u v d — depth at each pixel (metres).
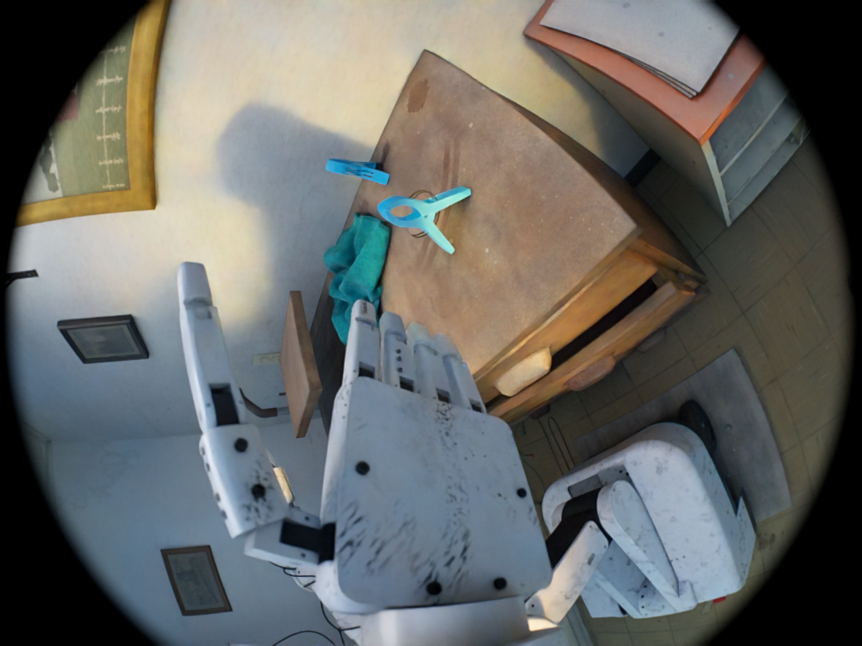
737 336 0.641
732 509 0.451
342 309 0.608
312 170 0.510
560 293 0.244
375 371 0.140
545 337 0.315
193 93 0.292
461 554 0.079
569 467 1.161
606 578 0.556
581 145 0.637
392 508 0.082
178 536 0.964
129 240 0.419
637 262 0.240
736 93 0.163
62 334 0.427
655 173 0.814
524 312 0.276
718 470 0.530
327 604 0.061
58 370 0.516
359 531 0.072
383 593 0.060
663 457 0.543
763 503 0.484
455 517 0.090
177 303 0.613
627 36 0.237
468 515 0.093
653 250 0.276
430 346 0.196
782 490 0.436
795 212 0.434
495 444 0.128
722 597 0.326
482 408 0.160
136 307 0.551
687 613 0.574
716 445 0.673
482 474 0.111
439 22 0.343
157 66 0.220
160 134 0.312
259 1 0.225
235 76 0.306
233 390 0.088
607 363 0.428
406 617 0.056
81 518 0.663
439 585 0.067
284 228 0.594
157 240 0.459
